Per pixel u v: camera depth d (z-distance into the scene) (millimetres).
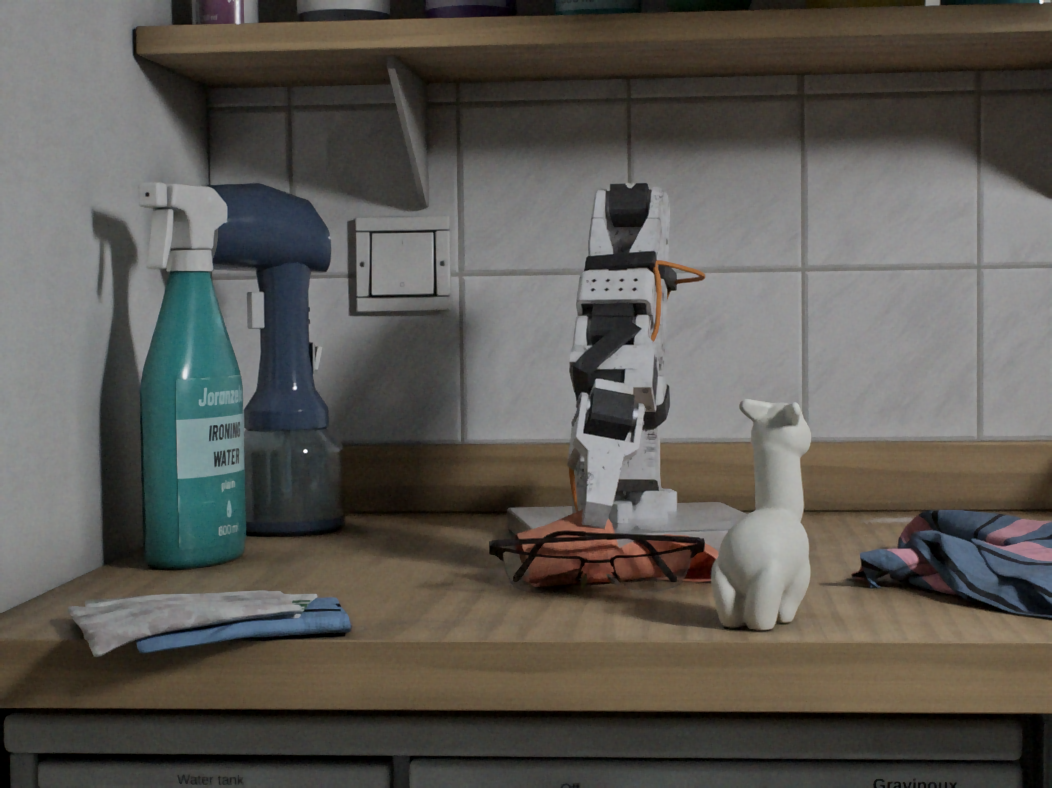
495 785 1063
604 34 1370
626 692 1001
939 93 1573
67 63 1252
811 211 1588
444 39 1380
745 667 995
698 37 1364
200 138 1602
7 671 1029
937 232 1580
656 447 1368
